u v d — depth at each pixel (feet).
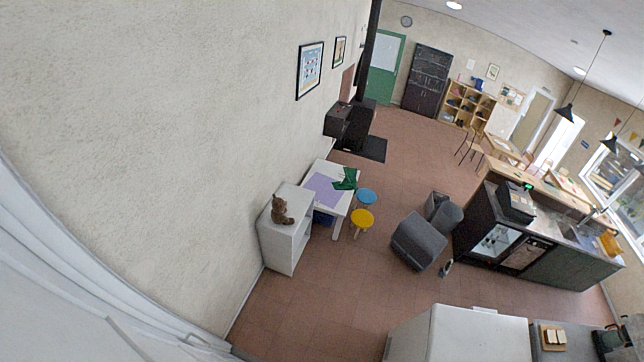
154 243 2.171
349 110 9.251
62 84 0.773
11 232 0.487
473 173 12.297
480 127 17.153
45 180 0.821
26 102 0.569
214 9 1.840
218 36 2.124
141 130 1.653
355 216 7.604
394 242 7.246
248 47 2.764
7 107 0.462
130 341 0.936
